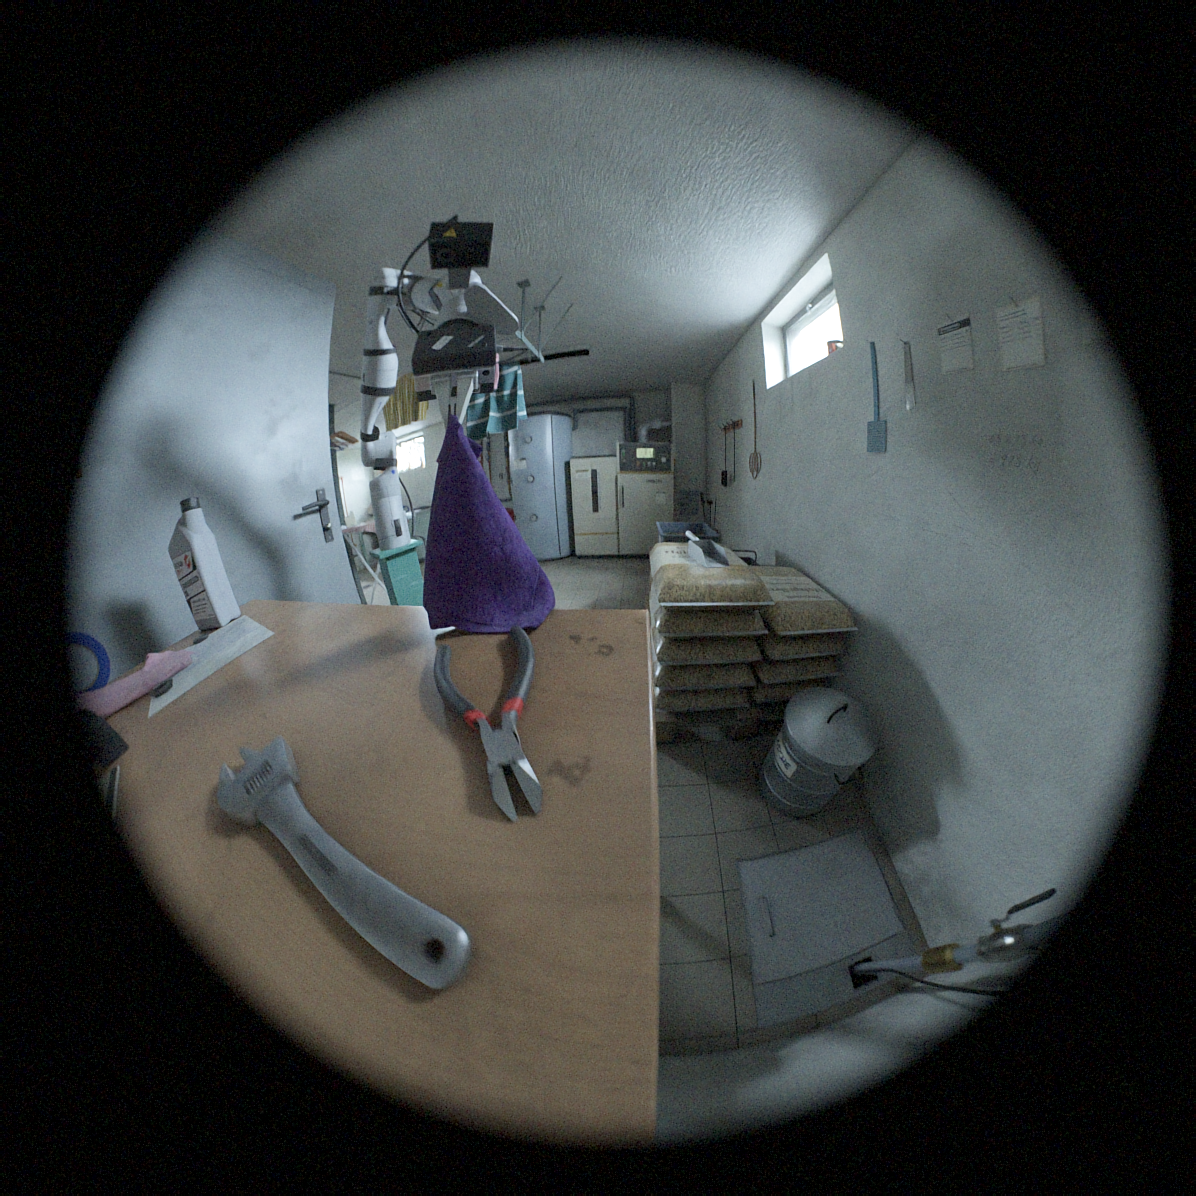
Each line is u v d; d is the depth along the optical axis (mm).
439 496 211
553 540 3294
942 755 365
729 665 955
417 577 704
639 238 635
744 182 270
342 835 60
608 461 2942
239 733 77
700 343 1740
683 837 670
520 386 1464
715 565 962
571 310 1260
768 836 616
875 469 680
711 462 2971
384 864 57
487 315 218
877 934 211
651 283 989
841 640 871
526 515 3157
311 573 641
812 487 1120
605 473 2997
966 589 370
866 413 650
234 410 235
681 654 911
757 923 373
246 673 133
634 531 3188
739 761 920
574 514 3200
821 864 475
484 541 235
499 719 147
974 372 208
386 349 353
